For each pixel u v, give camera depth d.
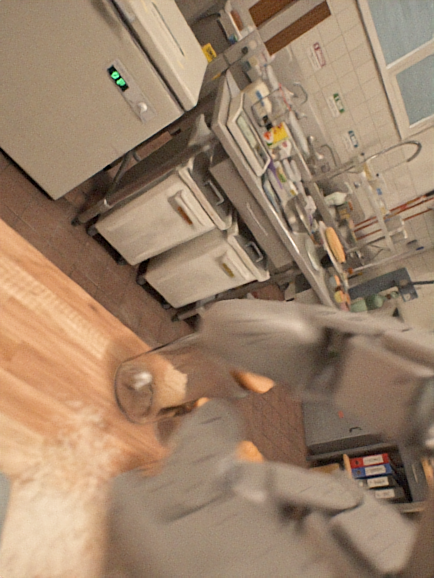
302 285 2.191
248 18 3.244
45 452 0.459
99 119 1.573
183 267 2.084
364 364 0.101
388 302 4.669
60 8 1.323
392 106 3.695
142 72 1.442
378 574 0.102
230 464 0.088
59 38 1.385
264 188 1.746
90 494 0.490
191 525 0.066
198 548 0.062
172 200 1.798
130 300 2.158
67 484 0.469
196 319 2.713
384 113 3.767
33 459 0.444
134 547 0.062
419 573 0.070
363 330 0.110
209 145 1.625
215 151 1.785
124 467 0.551
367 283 2.678
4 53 1.430
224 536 0.065
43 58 1.433
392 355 0.096
